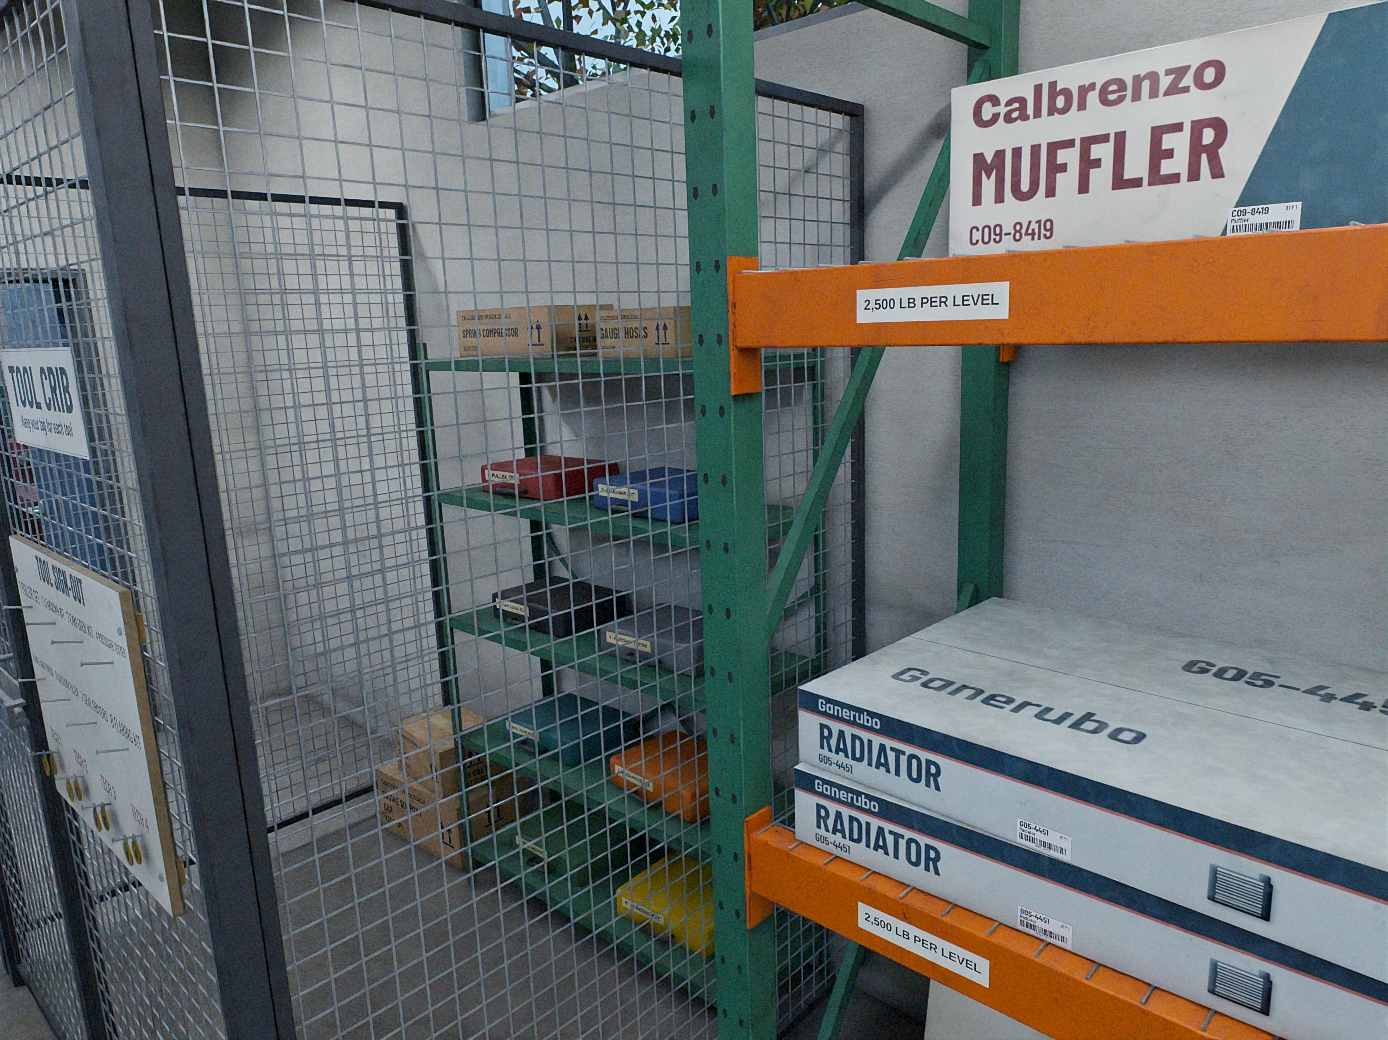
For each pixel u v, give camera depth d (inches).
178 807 54.25
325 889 125.69
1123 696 52.97
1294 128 39.24
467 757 130.48
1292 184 39.63
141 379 43.98
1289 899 38.68
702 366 54.16
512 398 127.72
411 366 141.06
